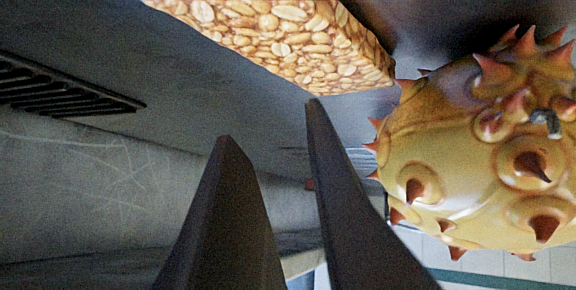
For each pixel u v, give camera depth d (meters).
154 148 0.477
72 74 0.217
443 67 0.144
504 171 0.111
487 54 0.129
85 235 0.383
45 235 0.344
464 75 0.130
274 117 0.290
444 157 0.124
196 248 0.060
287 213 0.908
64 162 0.361
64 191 0.361
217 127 0.345
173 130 0.376
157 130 0.382
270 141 0.401
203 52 0.171
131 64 0.194
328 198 0.053
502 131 0.109
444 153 0.124
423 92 0.142
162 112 0.299
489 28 0.132
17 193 0.321
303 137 0.365
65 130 0.362
